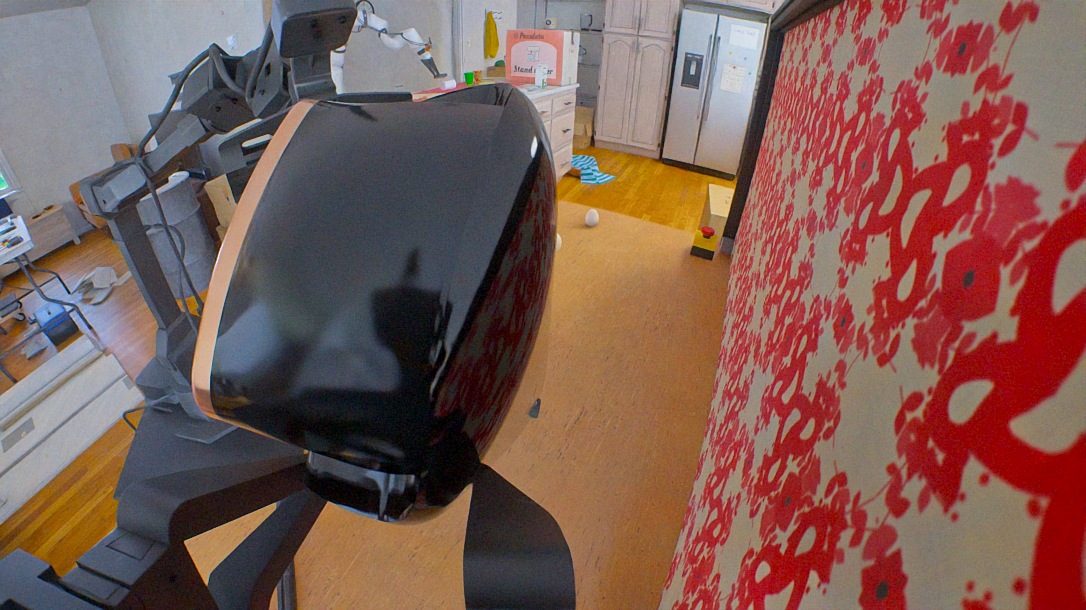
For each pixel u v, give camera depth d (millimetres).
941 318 117
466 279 71
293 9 157
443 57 4904
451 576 441
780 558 187
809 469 202
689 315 881
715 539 328
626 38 3613
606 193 3380
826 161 326
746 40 2984
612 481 562
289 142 92
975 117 104
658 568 453
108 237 2824
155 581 50
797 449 232
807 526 174
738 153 3673
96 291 2074
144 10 1884
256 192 86
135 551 52
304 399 74
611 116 4215
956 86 117
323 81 225
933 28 134
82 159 2752
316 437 77
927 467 100
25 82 1975
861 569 113
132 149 2876
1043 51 66
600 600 422
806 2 356
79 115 2568
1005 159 87
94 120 2736
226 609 73
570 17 4194
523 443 614
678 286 971
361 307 72
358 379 72
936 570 77
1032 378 66
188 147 304
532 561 61
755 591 196
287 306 73
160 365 575
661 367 752
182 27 1830
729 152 3711
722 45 3117
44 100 2193
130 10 1950
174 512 59
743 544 254
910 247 152
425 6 4180
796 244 392
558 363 755
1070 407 52
